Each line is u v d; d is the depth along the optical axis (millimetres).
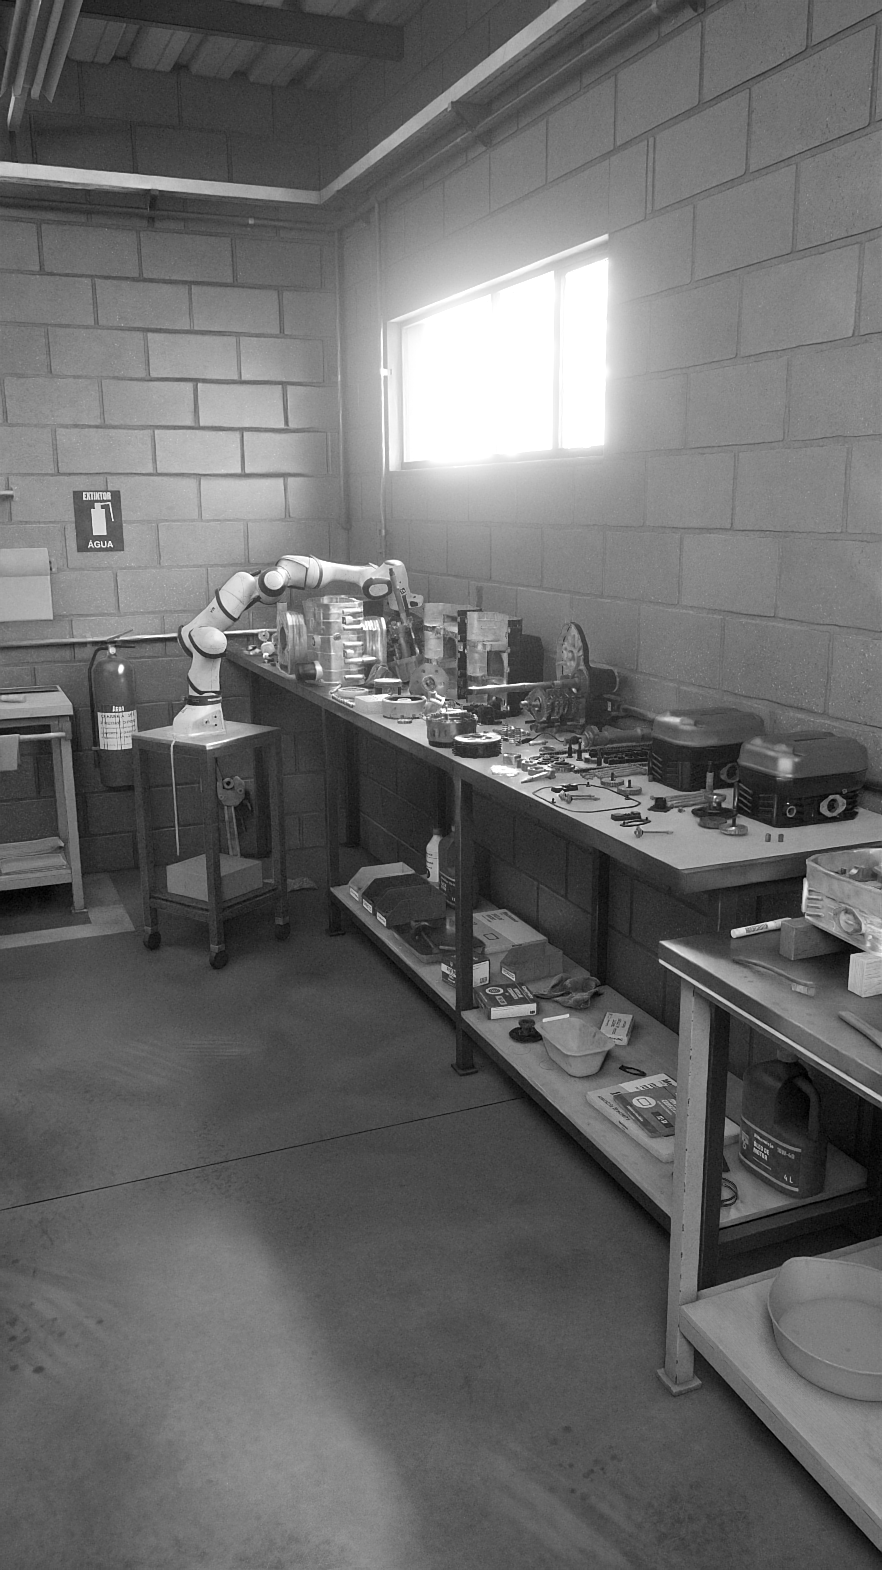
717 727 2725
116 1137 3213
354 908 4402
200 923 4842
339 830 5950
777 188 2664
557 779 2882
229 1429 2198
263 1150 3143
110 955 4506
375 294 5012
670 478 3157
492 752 3136
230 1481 2082
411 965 3870
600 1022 3427
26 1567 1916
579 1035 3240
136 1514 2015
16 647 5179
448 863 4373
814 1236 2760
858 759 2466
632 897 3557
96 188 4868
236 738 4283
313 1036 3811
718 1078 2335
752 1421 2208
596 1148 2803
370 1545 1952
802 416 2662
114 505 5207
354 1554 1936
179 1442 2169
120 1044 3765
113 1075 3561
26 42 3609
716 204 2868
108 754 5245
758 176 2724
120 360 5093
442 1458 2128
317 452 5502
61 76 4782
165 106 4951
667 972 3412
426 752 3286
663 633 3260
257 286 5247
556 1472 2096
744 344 2823
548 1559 1924
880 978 1865
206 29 4218
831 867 2041
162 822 5594
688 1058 2127
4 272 4855
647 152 3113
